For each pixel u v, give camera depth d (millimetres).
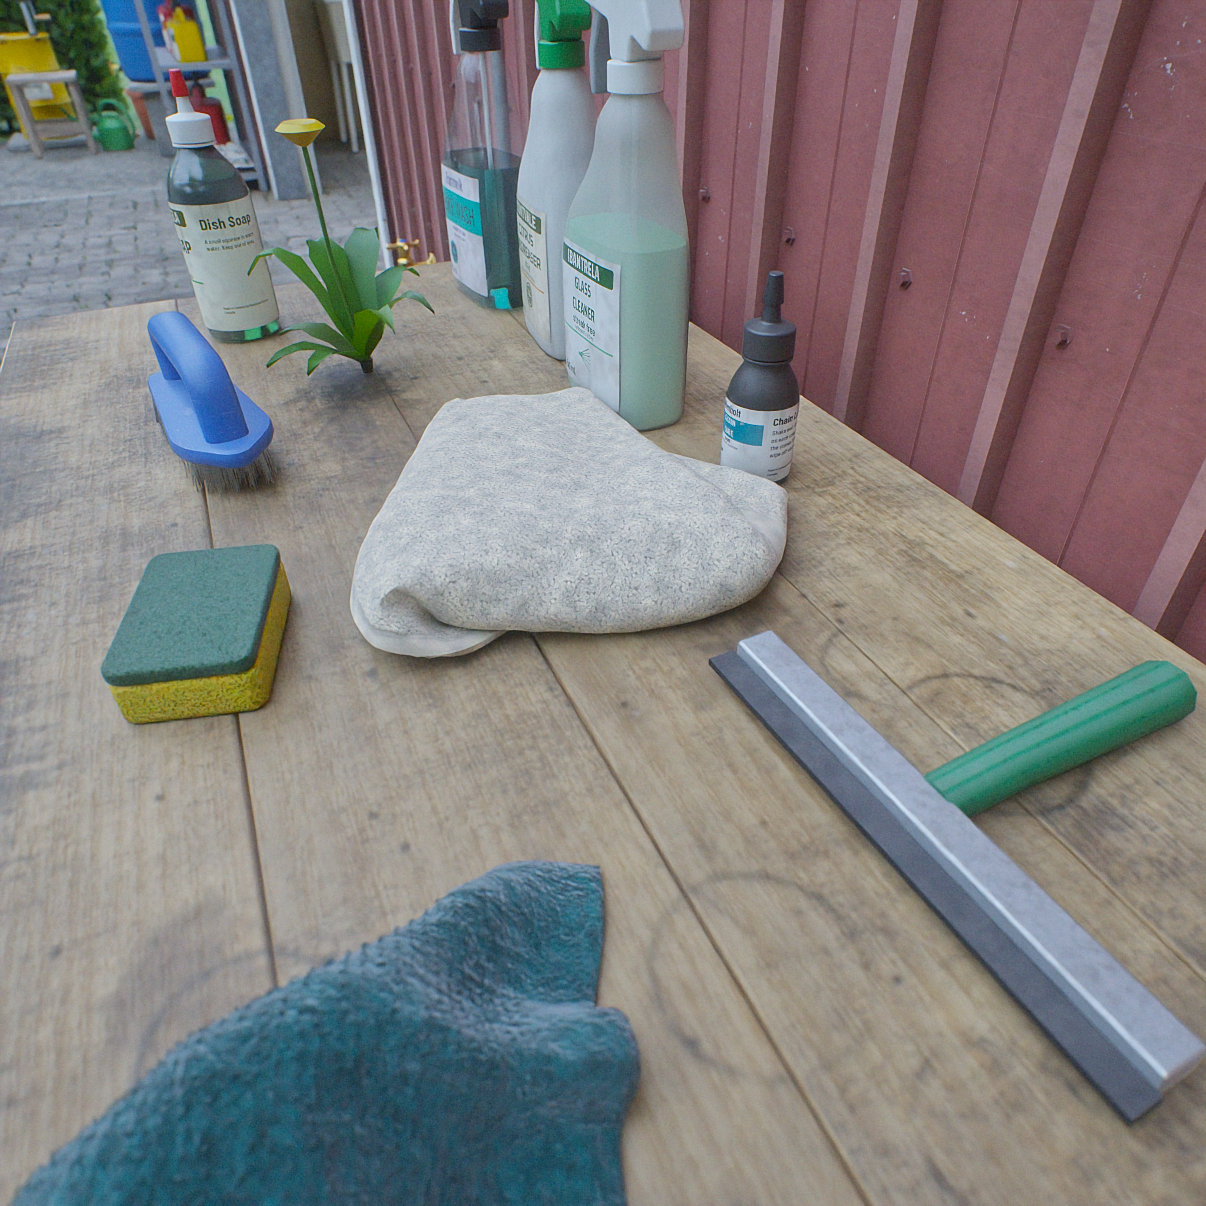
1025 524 553
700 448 594
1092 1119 256
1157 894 316
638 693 402
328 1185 206
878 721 386
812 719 362
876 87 574
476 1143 238
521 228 709
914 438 627
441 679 412
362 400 661
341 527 519
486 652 427
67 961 300
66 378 703
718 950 305
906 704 394
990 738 377
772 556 457
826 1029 278
